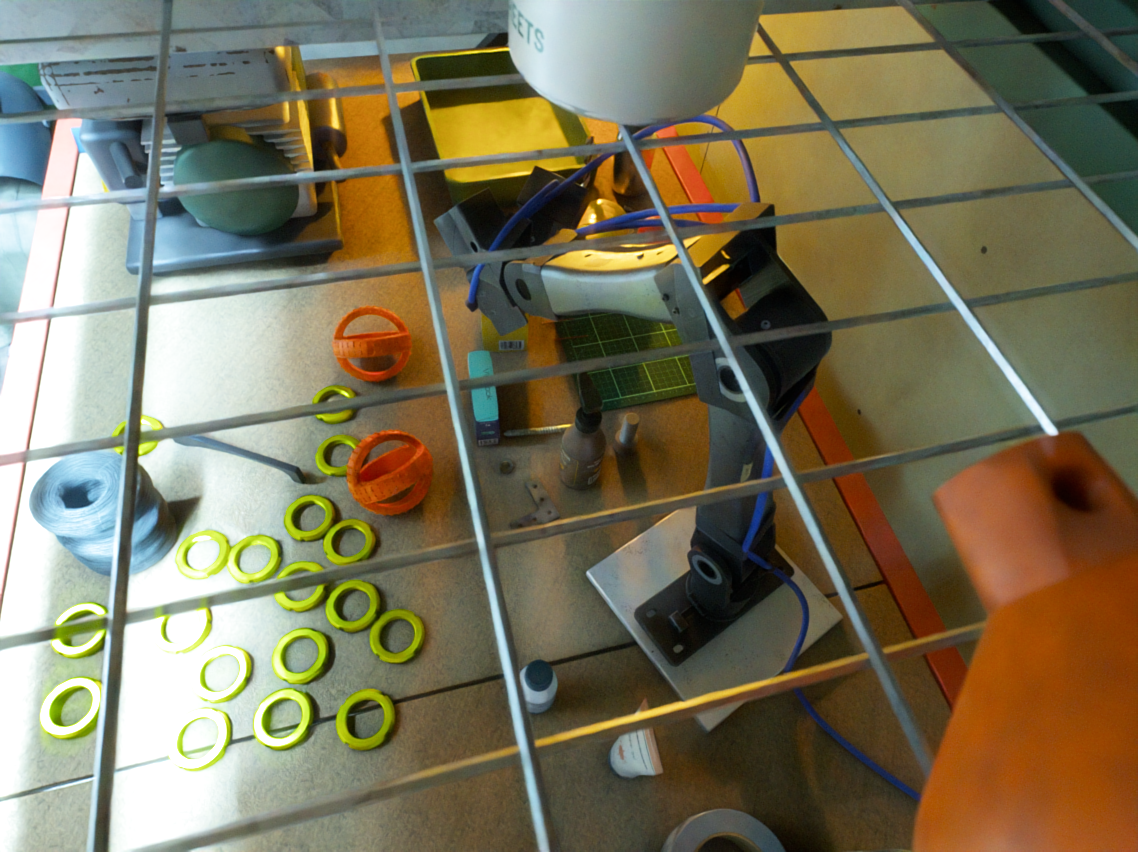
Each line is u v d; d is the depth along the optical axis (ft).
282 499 2.741
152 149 0.997
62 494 2.291
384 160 3.890
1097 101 1.286
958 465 2.667
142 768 2.208
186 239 3.279
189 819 2.144
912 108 2.578
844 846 2.229
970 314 0.934
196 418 2.911
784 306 1.611
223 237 3.303
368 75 4.316
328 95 1.128
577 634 2.536
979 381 2.495
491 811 2.212
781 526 2.832
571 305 2.004
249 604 2.510
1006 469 0.508
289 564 2.601
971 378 2.529
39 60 1.346
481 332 3.270
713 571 2.288
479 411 2.788
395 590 2.576
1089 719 0.384
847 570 2.747
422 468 2.603
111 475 2.327
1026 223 2.199
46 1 1.270
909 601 2.688
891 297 2.869
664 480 2.909
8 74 5.446
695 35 0.988
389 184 3.785
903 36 2.559
